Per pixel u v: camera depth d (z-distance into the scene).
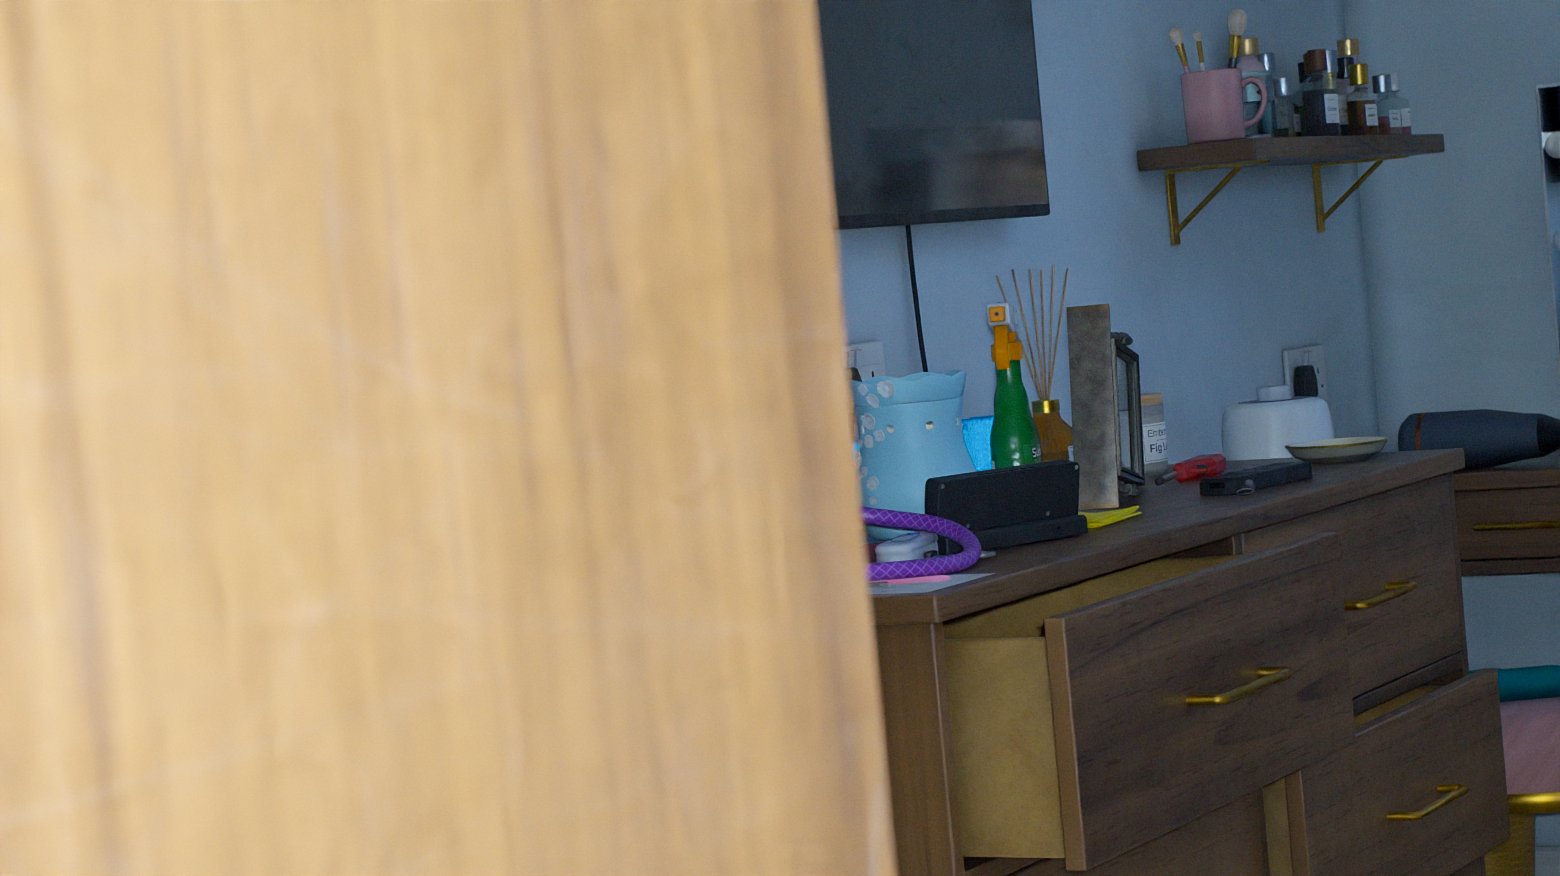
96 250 0.346
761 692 0.458
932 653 2.625
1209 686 2.823
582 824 0.418
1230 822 3.119
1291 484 3.421
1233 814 3.126
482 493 0.403
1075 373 3.335
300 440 0.373
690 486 0.445
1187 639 2.788
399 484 0.389
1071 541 2.980
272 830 0.365
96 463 0.344
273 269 0.371
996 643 2.631
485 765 0.401
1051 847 2.621
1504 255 4.813
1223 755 2.841
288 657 0.370
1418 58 4.855
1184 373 4.316
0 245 0.334
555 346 0.419
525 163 0.415
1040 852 2.627
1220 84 4.196
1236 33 4.203
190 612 0.356
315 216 0.378
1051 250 3.987
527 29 0.418
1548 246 4.644
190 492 0.357
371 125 0.388
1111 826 2.637
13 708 0.332
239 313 0.365
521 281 0.413
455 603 0.397
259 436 0.367
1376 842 3.343
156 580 0.351
